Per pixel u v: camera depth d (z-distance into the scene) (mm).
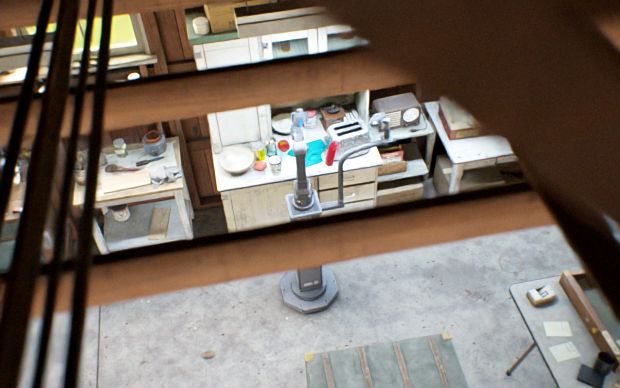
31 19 2254
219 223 5059
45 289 1312
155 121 1894
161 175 4223
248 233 1417
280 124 4520
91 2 2052
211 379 4167
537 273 4620
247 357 4261
